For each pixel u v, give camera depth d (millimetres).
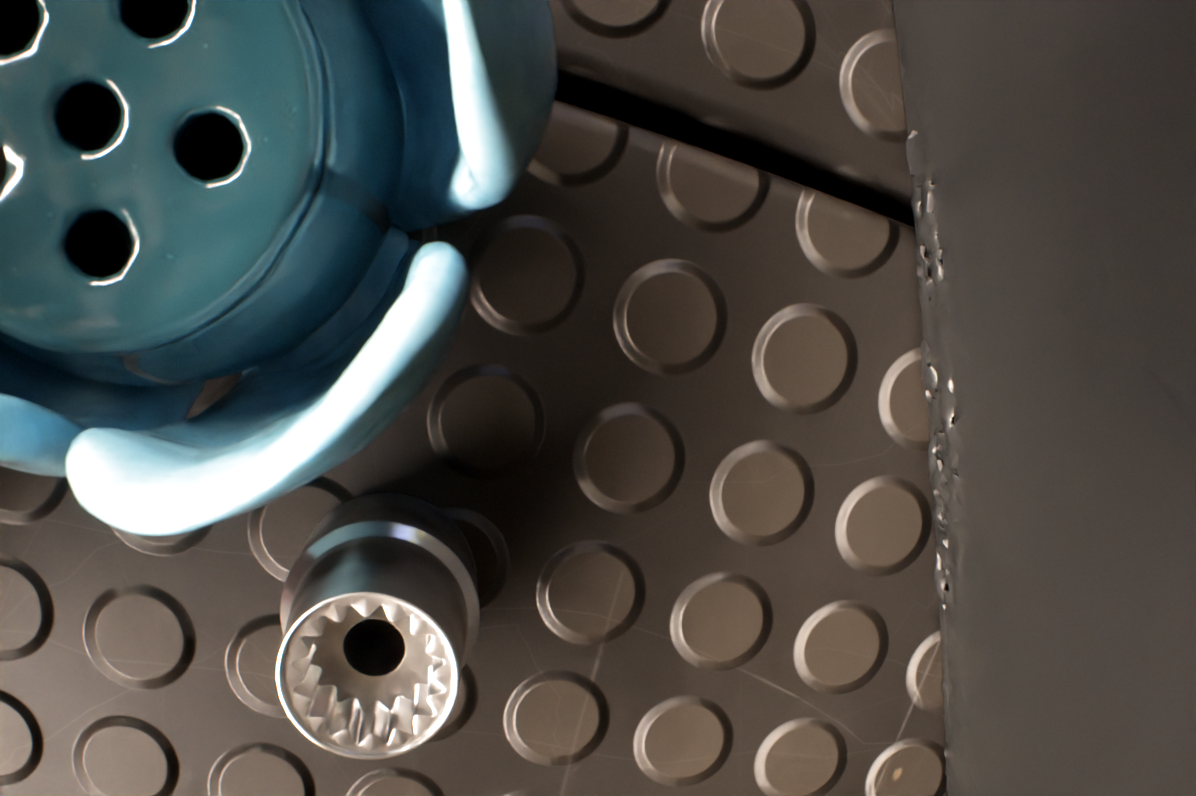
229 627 165
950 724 203
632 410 171
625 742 191
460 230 154
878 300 175
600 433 171
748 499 182
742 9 153
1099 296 122
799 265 170
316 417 87
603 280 163
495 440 167
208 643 165
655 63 153
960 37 139
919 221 166
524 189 155
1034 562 155
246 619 165
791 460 181
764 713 197
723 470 179
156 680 164
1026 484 152
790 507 184
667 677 189
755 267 168
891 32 160
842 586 192
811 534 187
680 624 186
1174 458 115
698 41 153
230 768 173
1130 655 133
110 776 167
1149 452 119
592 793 193
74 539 153
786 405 178
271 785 176
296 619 125
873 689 201
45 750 163
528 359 164
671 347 169
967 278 156
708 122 161
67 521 152
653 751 193
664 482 177
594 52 150
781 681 195
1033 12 120
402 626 139
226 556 161
